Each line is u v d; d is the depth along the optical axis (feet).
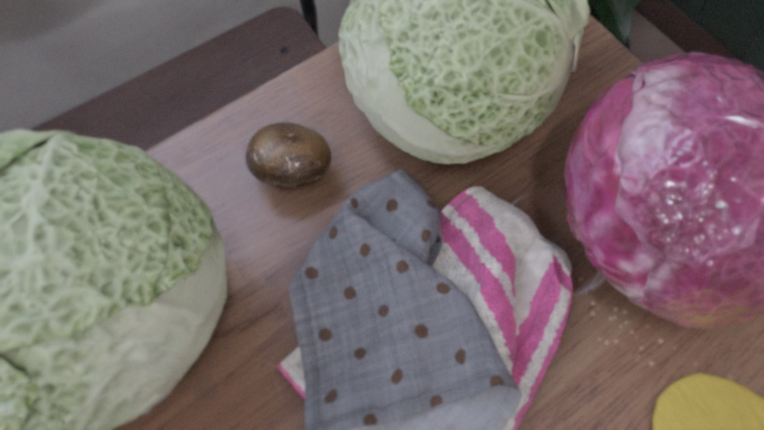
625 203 1.267
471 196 1.644
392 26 1.415
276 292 1.563
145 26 3.348
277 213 1.662
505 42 1.388
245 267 1.591
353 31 1.491
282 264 1.597
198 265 1.233
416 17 1.404
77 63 3.239
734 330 1.557
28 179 1.145
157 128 2.869
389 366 1.411
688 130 1.234
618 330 1.547
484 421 1.349
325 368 1.450
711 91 1.280
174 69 3.024
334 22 4.280
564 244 1.648
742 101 1.266
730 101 1.261
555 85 1.483
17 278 1.065
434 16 1.394
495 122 1.441
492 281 1.465
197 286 1.248
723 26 4.629
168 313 1.189
